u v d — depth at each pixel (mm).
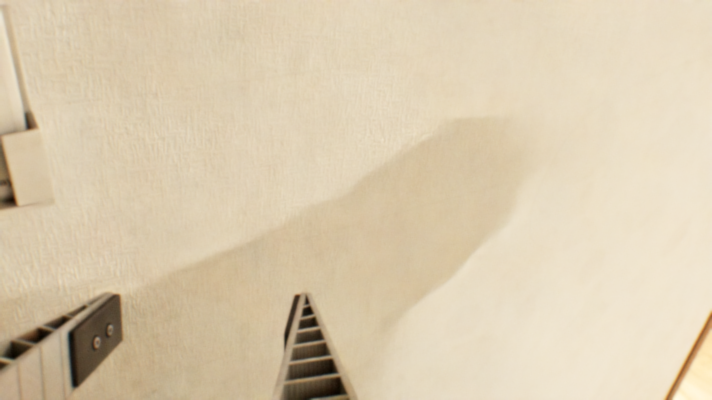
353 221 413
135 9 271
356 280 446
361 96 363
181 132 313
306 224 392
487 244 514
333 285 435
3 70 238
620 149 551
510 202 501
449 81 396
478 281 535
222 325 397
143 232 331
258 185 356
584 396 821
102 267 328
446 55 383
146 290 351
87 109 282
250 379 438
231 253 371
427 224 458
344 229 413
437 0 358
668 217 679
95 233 316
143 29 277
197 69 301
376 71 360
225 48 303
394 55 361
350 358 491
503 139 455
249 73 317
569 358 729
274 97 332
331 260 421
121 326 191
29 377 140
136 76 286
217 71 307
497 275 547
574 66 457
